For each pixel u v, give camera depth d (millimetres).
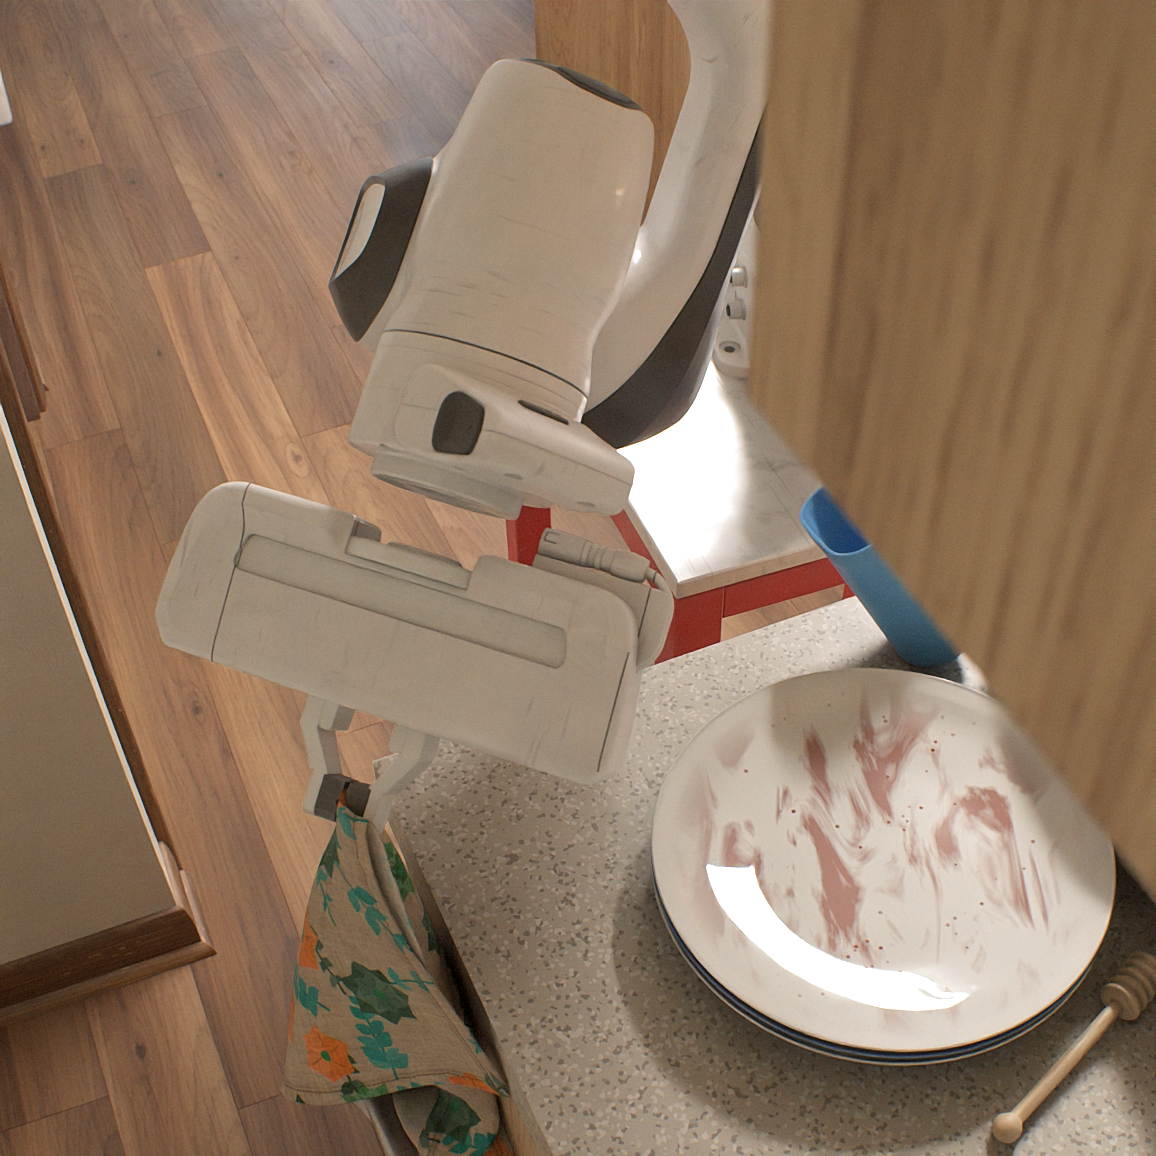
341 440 2359
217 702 1985
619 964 665
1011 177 137
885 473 179
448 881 696
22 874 1527
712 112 660
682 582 997
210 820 1850
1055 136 129
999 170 138
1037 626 157
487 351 575
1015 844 681
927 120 147
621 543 2187
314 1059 704
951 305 154
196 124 3119
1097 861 661
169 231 2813
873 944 648
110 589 2136
